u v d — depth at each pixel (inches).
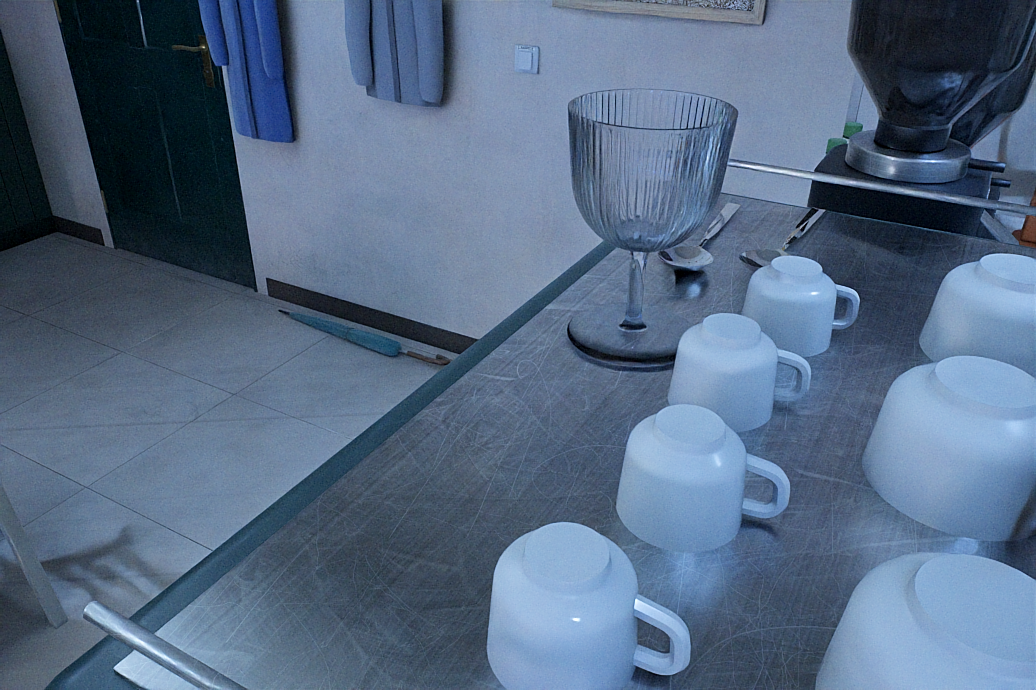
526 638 12.01
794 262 21.81
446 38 105.74
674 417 15.53
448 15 104.19
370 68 109.90
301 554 15.20
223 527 93.88
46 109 154.50
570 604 11.89
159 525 94.07
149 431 109.87
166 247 154.27
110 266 155.59
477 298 121.69
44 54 147.84
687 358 18.60
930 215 36.74
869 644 11.20
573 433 18.55
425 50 103.66
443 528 15.83
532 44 100.19
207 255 149.18
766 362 18.21
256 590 14.43
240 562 15.01
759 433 18.61
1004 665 10.31
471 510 16.28
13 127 157.45
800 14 84.15
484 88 106.09
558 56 99.18
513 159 108.45
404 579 14.68
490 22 101.72
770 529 15.88
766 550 15.38
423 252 123.11
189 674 11.28
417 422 18.88
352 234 128.82
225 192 139.48
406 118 114.22
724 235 28.84
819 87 86.19
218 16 118.58
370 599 14.27
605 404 19.58
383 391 118.77
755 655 13.31
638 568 14.96
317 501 16.48
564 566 12.16
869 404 19.67
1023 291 19.91
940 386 15.95
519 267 115.45
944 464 15.46
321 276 136.44
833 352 21.81
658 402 19.67
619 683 12.59
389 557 15.15
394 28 105.34
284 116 122.35
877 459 16.87
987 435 15.10
